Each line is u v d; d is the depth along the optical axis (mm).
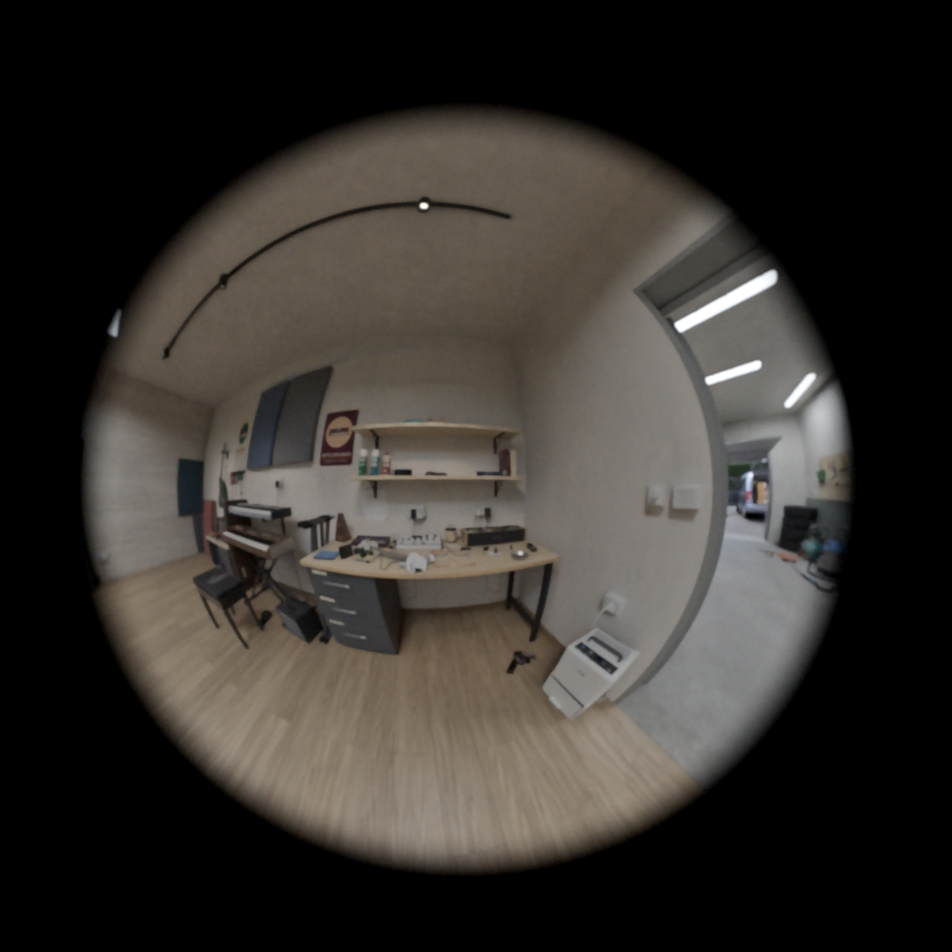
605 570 659
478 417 1495
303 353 1023
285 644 417
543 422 1252
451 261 467
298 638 559
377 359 1307
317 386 1120
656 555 378
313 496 1221
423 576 780
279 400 1004
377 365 1311
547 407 1174
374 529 1340
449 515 1455
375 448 1332
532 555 991
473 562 938
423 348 1391
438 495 1438
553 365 997
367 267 358
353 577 736
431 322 1203
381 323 1080
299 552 1168
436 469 1434
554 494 1168
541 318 931
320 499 1238
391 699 397
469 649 951
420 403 1402
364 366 1284
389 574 750
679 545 272
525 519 1573
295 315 457
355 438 1301
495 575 1534
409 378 1377
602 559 696
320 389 1131
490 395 1516
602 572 676
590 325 528
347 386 1261
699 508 200
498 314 1088
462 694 514
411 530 1398
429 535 1306
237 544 521
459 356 1459
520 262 425
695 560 179
